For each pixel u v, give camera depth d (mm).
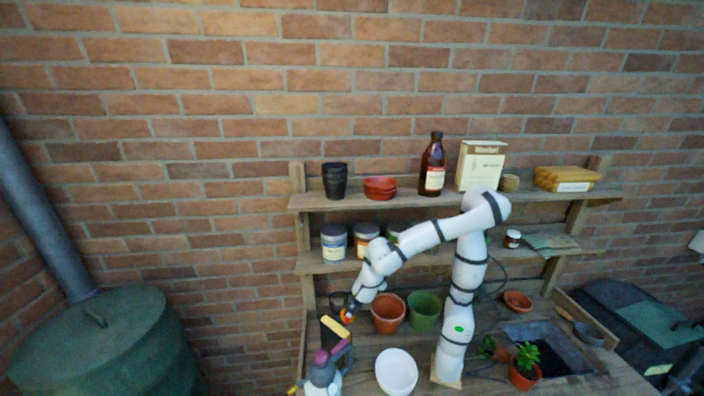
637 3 827
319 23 746
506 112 925
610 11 828
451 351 839
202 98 789
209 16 708
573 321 1125
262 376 1377
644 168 1109
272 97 813
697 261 1421
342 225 949
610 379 929
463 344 809
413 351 1022
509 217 1132
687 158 1113
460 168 887
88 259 970
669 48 901
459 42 813
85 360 691
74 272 906
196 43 730
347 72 808
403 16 766
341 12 743
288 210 787
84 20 680
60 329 772
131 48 717
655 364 1049
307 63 786
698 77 960
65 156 811
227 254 1034
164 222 944
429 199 853
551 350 1126
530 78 886
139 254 987
